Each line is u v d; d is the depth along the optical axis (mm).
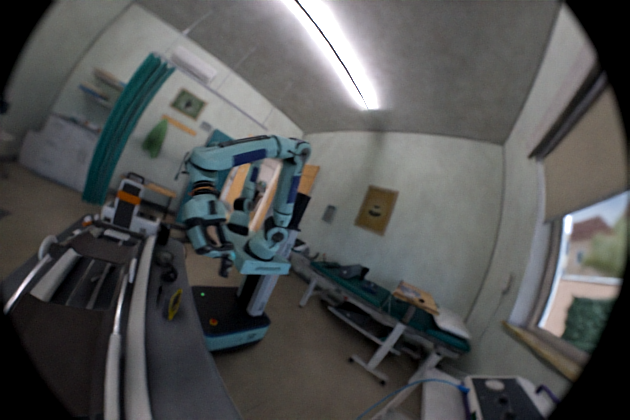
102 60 714
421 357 868
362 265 2066
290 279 2386
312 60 1691
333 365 884
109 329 107
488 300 773
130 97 823
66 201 602
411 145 2156
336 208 2666
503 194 1098
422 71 1154
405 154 2186
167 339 246
